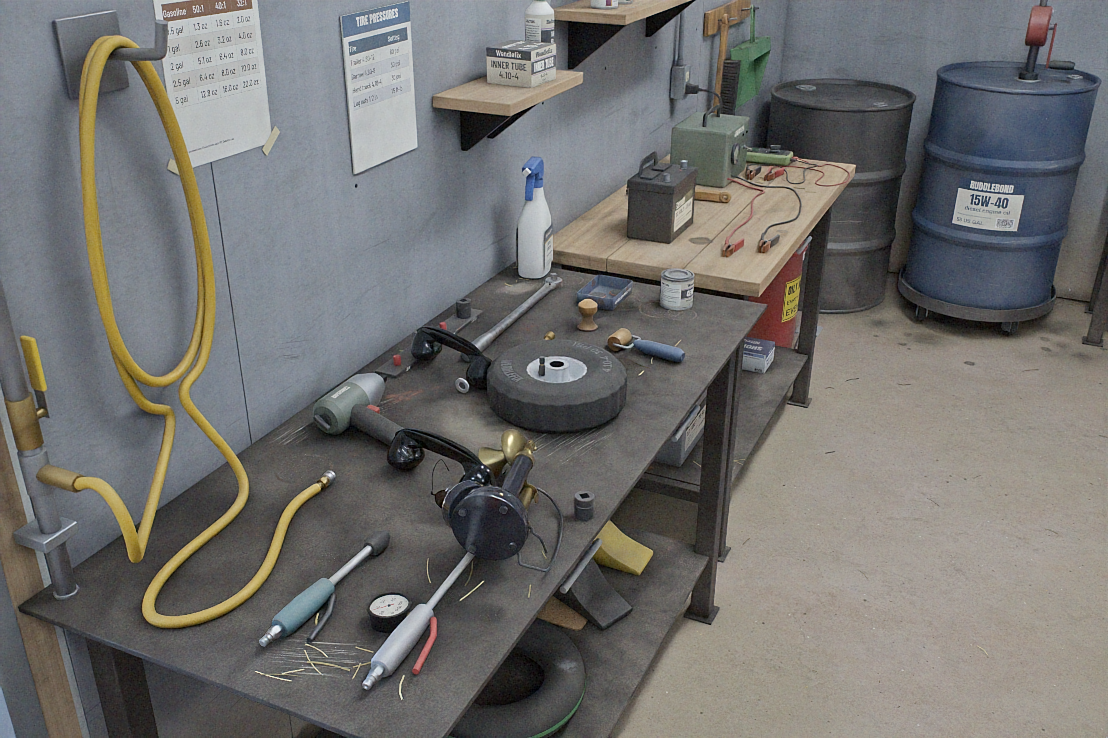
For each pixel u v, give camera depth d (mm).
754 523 3158
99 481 1360
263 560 1565
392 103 2051
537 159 2483
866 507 3237
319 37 1823
